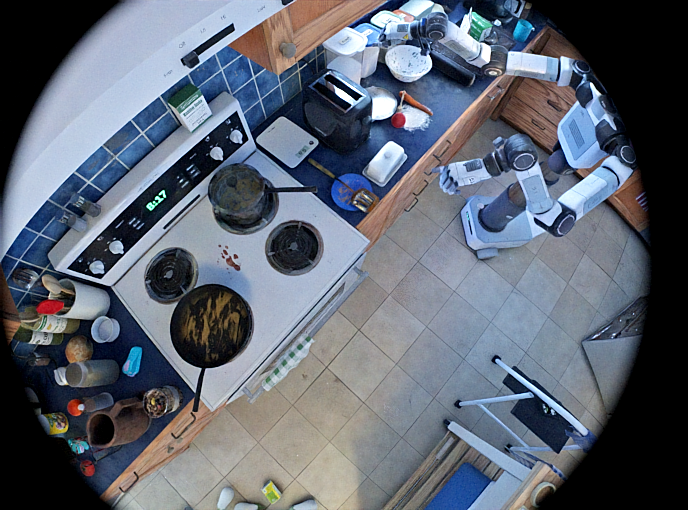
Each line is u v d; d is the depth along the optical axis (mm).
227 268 979
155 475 1573
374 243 1775
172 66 293
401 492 1423
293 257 969
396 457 1580
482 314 1793
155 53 267
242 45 617
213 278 971
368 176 1048
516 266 1872
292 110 1160
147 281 968
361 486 1541
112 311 949
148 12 254
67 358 857
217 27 298
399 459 1576
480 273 1868
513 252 1900
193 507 1518
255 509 1474
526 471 851
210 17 283
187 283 991
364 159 1083
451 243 1932
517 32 1234
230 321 911
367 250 1761
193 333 904
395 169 1061
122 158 776
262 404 1688
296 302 940
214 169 1001
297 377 1727
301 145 1086
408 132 1112
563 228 793
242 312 918
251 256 989
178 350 853
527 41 1274
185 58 291
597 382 1627
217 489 1551
